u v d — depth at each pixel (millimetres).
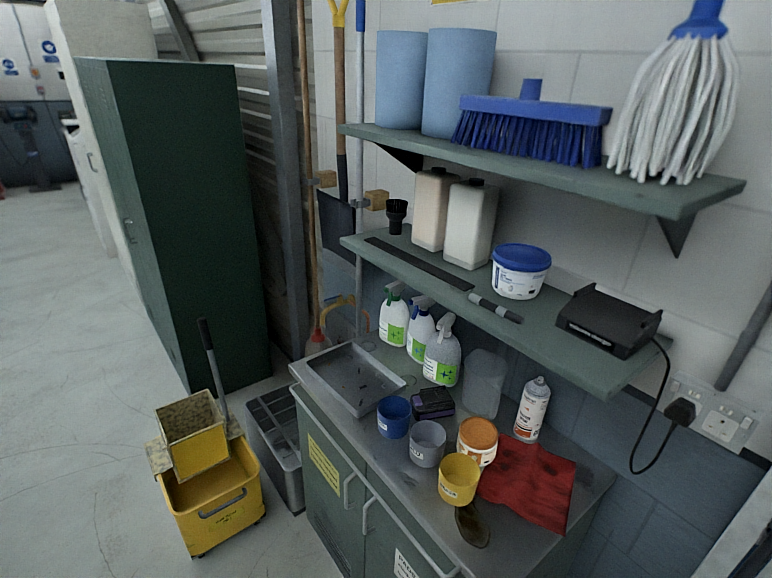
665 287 825
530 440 1101
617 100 802
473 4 988
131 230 2440
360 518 1235
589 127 713
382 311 1429
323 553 1699
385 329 1446
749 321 718
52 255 4074
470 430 1029
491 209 1022
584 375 725
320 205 1652
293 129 1826
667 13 705
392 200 1282
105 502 1855
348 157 1579
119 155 1947
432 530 883
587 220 913
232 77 1808
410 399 1171
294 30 1684
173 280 2008
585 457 1065
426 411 1130
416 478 991
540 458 1044
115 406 2363
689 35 557
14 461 2022
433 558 935
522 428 1093
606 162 768
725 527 861
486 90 913
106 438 2164
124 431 2209
